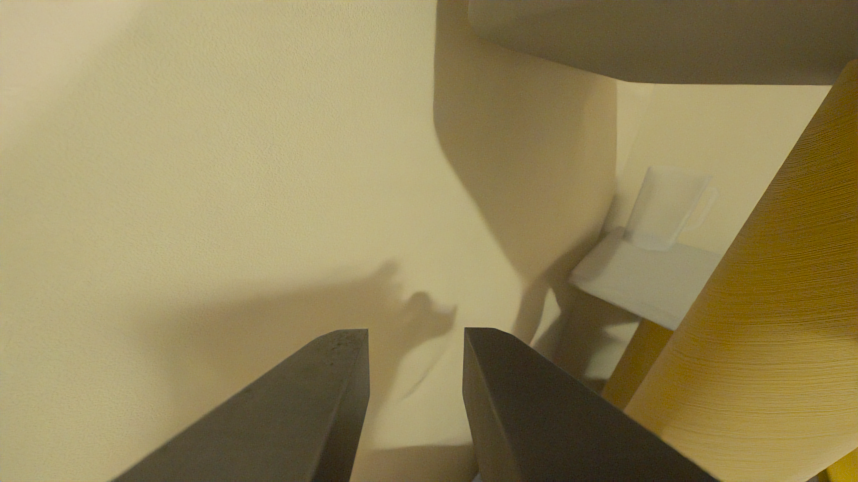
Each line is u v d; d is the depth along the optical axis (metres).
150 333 0.112
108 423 0.113
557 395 0.061
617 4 0.073
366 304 0.197
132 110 0.088
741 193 0.529
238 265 0.127
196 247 0.113
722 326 0.170
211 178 0.108
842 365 0.132
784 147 0.477
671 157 0.584
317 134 0.130
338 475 0.056
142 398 0.119
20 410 0.094
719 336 0.172
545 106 0.276
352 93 0.135
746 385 0.161
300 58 0.115
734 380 0.166
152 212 0.100
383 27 0.134
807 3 0.066
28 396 0.094
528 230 0.364
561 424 0.053
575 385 0.064
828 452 0.152
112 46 0.081
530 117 0.263
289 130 0.121
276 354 0.159
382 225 0.180
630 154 0.632
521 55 0.219
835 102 0.129
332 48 0.122
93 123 0.083
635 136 0.612
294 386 0.062
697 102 0.532
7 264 0.082
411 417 0.318
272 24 0.104
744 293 0.159
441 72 0.169
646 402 0.228
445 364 0.332
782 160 0.483
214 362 0.135
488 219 0.277
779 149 0.481
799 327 0.139
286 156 0.124
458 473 0.586
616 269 0.478
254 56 0.104
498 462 0.053
